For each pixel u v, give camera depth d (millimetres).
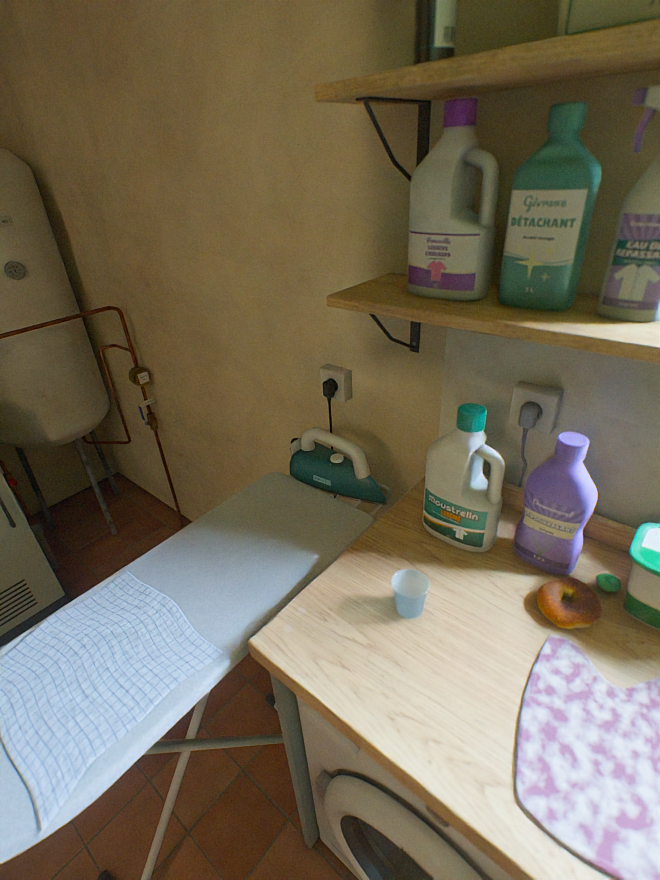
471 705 655
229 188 1226
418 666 709
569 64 535
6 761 656
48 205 1936
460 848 732
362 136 929
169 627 831
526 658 710
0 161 1589
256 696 1611
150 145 1356
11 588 1779
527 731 618
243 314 1415
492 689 673
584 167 609
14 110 1778
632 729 613
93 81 1398
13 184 1623
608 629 744
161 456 2171
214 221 1319
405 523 985
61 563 2219
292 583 902
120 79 1317
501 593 816
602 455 885
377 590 837
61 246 2024
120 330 2006
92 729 687
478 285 770
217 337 1557
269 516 1077
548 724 624
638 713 629
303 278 1194
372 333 1127
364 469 1099
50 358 1860
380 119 891
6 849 573
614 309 658
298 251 1166
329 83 696
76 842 1288
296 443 1204
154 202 1461
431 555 902
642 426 818
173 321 1694
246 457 1778
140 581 928
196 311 1571
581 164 610
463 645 735
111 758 652
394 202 945
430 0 593
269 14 945
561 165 621
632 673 681
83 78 1423
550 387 891
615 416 840
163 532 2367
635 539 740
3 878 1231
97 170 1590
